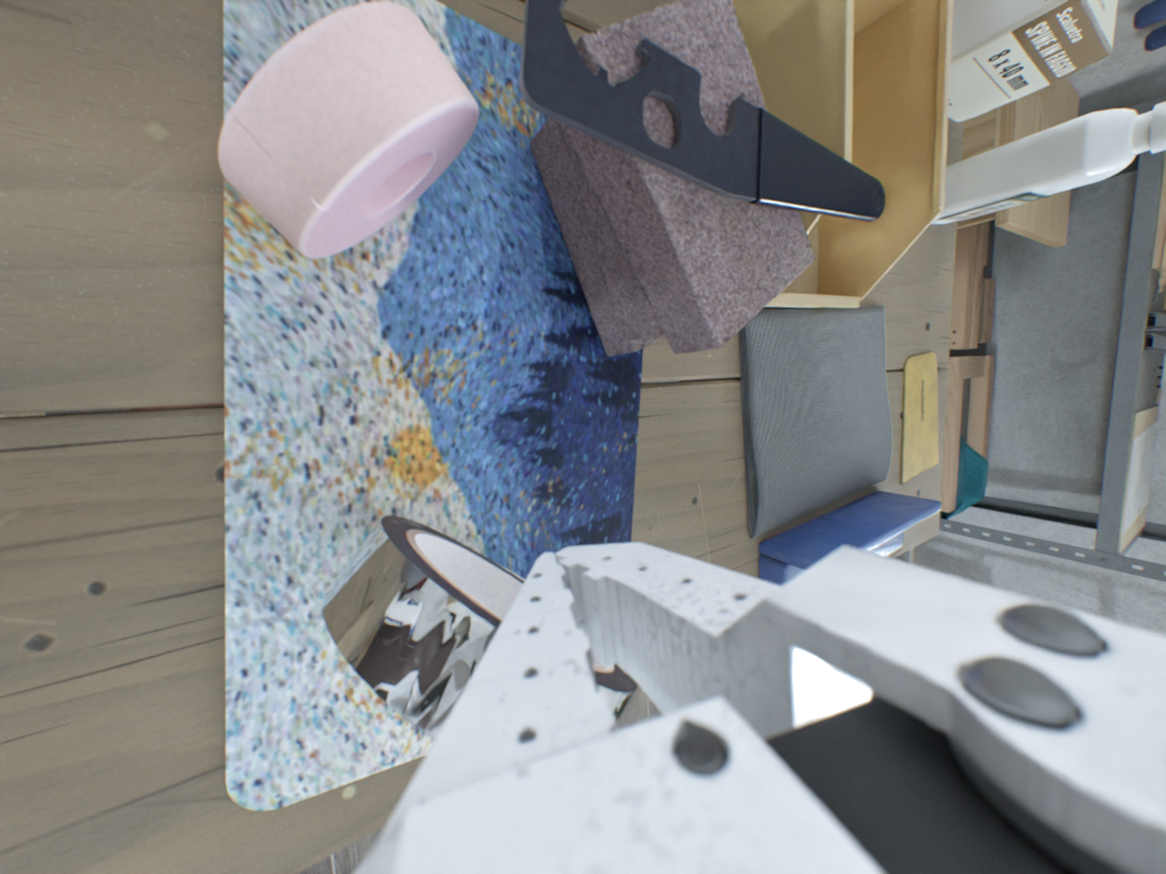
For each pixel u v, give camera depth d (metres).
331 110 0.094
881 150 0.260
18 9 0.112
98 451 0.126
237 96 0.134
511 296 0.187
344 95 0.094
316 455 0.154
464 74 0.169
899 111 0.249
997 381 1.278
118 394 0.127
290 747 0.157
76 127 0.119
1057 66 0.330
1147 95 0.884
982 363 1.202
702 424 0.258
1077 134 0.290
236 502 0.143
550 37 0.107
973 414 1.245
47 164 0.117
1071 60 0.325
